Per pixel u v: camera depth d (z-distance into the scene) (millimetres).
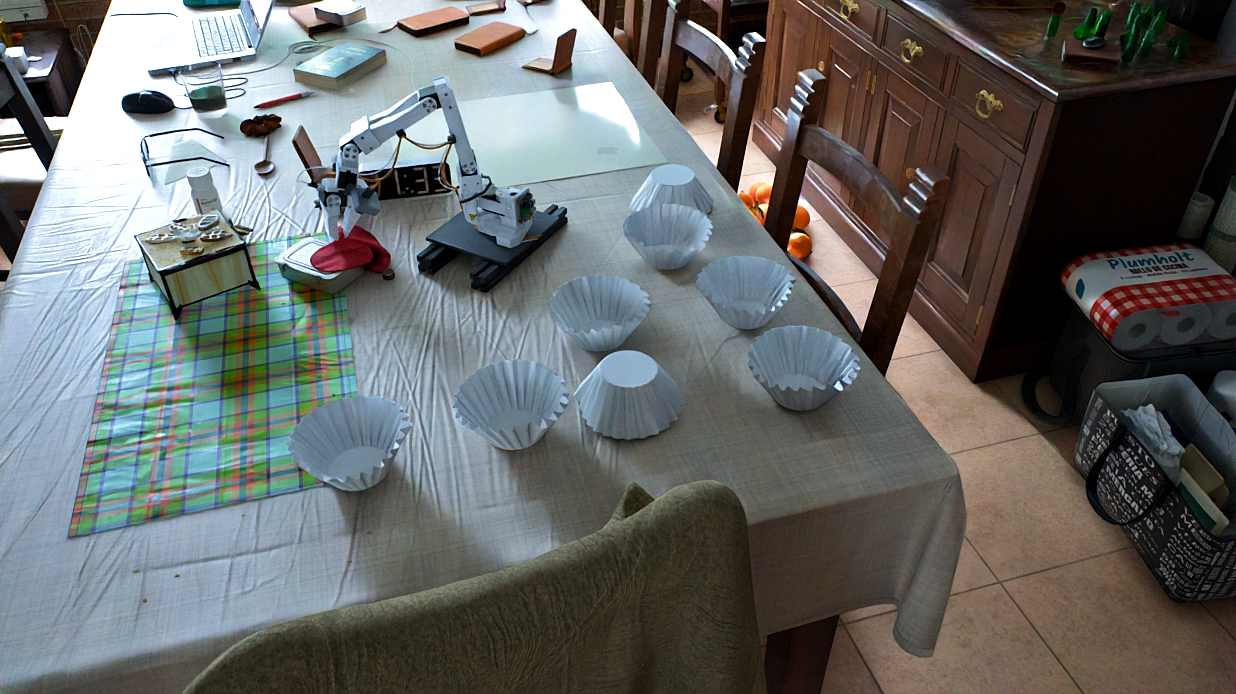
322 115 1992
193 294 1424
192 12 2503
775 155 3377
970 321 2435
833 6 2818
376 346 1372
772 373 1299
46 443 1221
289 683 723
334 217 1462
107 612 1015
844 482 1146
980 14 2312
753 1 3503
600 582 818
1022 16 2298
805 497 1128
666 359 1341
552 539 1085
